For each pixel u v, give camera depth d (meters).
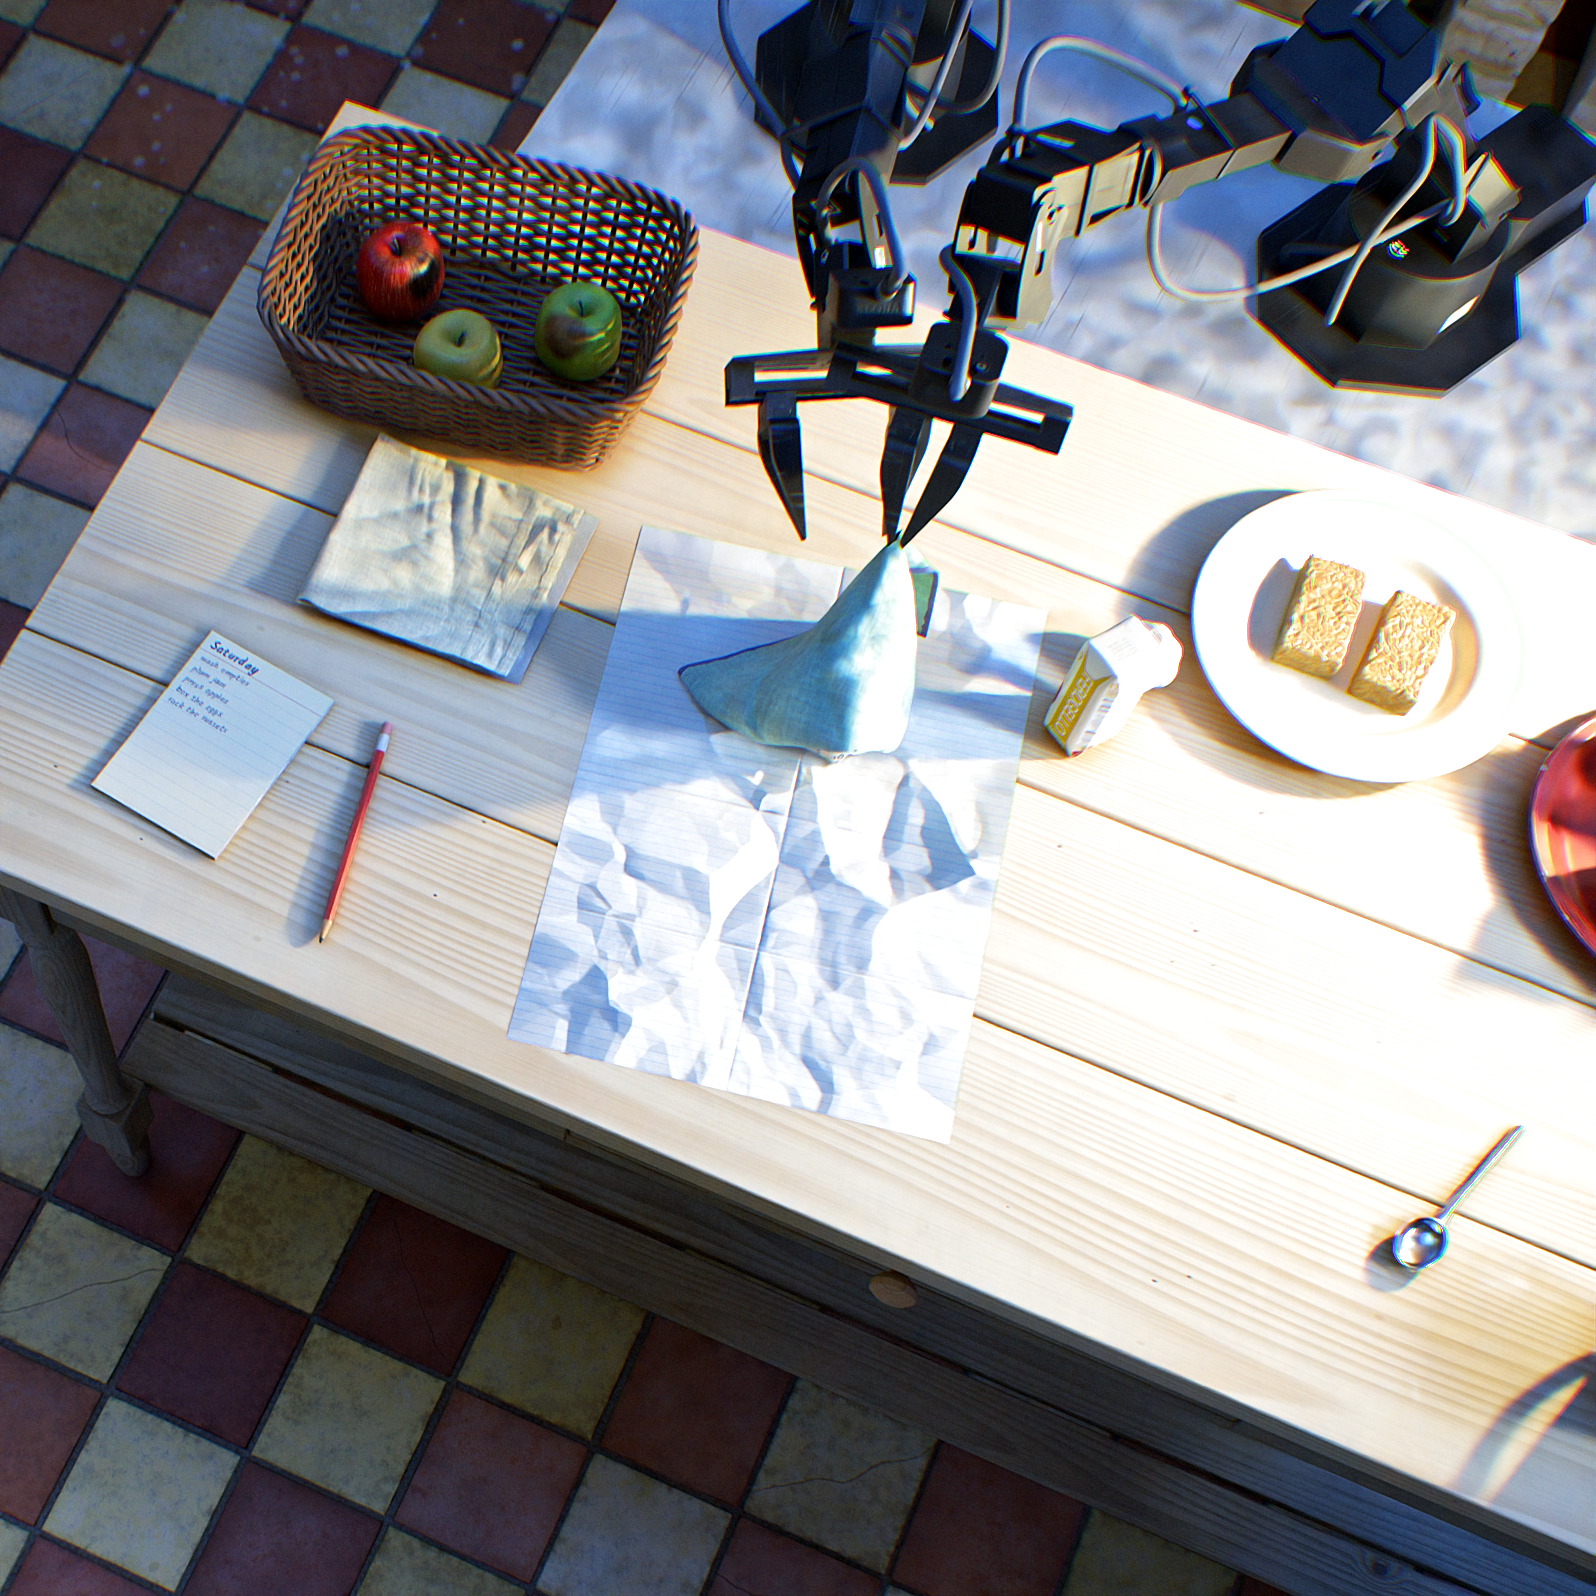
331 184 1.564
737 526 1.543
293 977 1.425
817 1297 1.976
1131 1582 2.053
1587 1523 1.292
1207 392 1.696
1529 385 1.695
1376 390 1.692
